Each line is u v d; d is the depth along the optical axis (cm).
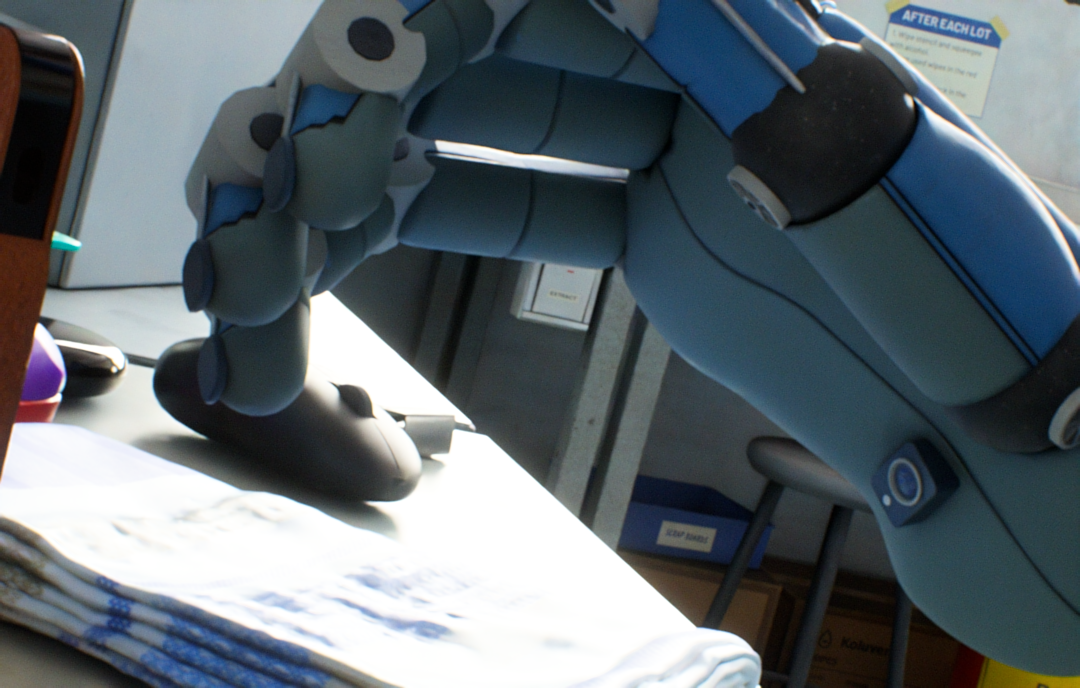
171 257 118.4
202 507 70.8
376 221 57.6
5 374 42.1
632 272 60.7
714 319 59.4
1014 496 56.8
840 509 309.0
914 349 53.2
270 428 81.6
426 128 56.4
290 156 49.1
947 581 59.6
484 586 69.7
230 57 118.0
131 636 57.6
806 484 306.1
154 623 57.4
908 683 374.2
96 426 84.3
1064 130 401.6
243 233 51.2
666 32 51.1
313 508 80.8
